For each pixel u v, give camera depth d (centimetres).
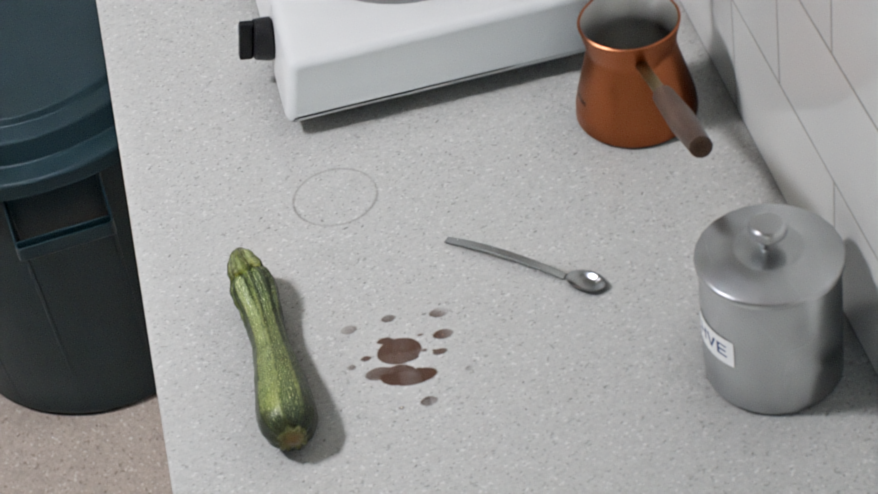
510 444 133.9
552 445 133.1
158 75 169.6
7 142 237.2
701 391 134.0
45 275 249.7
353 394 139.7
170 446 139.4
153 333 147.7
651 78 144.5
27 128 238.0
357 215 152.6
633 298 141.2
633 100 149.9
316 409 136.7
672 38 148.1
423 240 149.3
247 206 155.7
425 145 156.9
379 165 156.2
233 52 170.0
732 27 148.3
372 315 144.8
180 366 144.8
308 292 147.7
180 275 151.6
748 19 143.1
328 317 145.5
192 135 163.1
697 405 133.2
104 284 252.7
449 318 143.2
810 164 135.9
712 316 128.9
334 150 158.5
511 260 146.1
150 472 260.2
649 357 137.0
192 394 142.6
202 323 147.5
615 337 138.9
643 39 155.0
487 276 145.4
